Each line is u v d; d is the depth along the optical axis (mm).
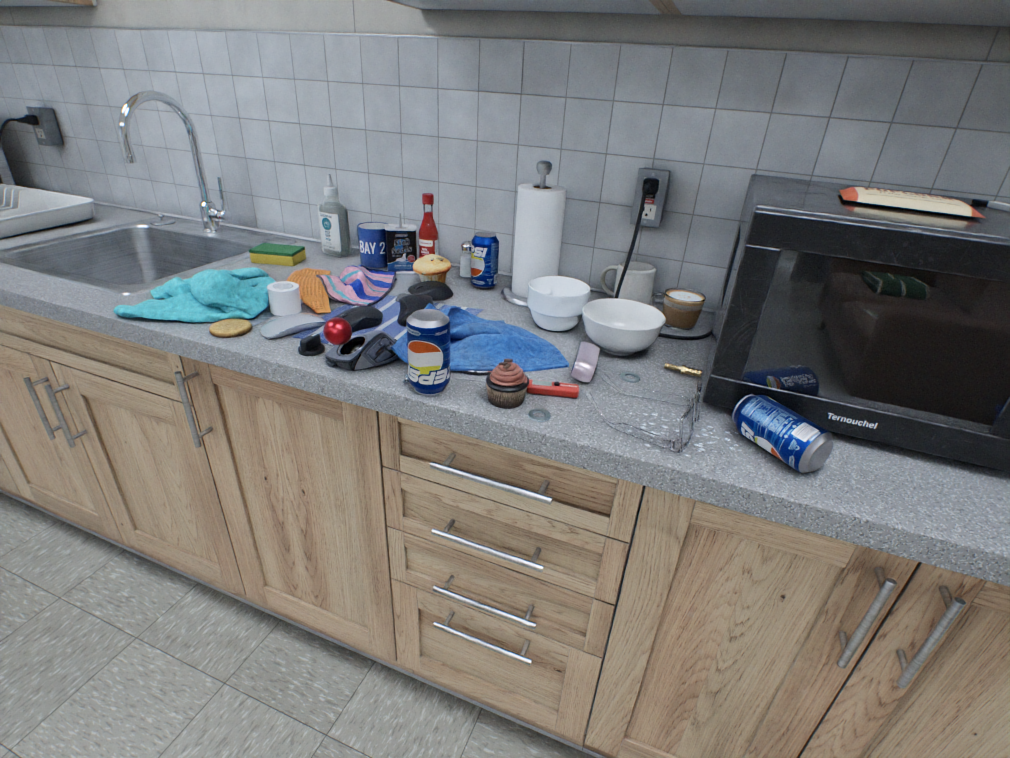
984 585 642
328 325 825
